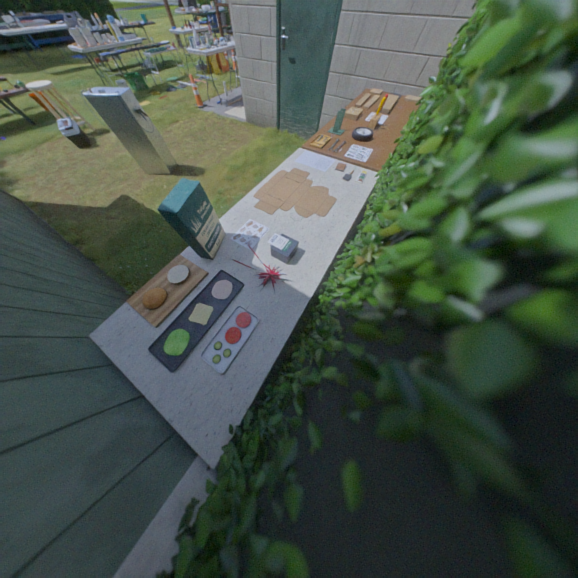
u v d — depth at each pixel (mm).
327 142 1301
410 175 199
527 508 52
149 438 437
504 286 93
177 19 10435
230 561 193
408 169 407
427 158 243
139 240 1701
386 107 1553
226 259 762
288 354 661
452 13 1367
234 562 194
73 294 847
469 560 56
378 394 117
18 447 288
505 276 95
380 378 118
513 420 64
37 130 2917
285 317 633
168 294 661
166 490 360
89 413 401
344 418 161
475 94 148
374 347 180
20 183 2229
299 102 2433
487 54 159
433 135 220
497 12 153
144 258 1639
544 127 103
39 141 2744
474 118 148
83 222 1878
